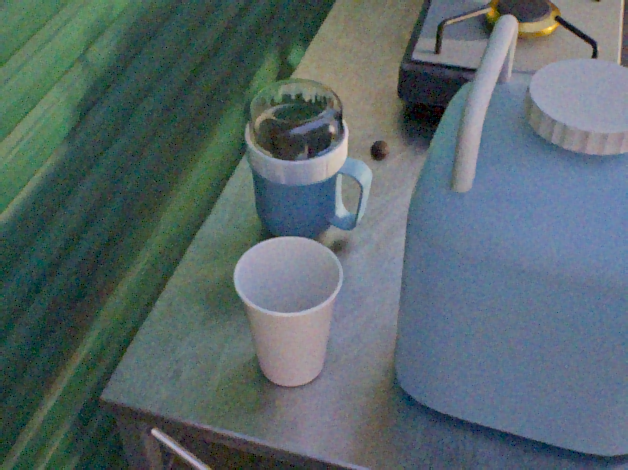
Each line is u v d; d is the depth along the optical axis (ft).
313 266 2.540
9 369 3.559
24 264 3.544
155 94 4.387
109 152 4.051
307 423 2.500
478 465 2.402
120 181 4.175
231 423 2.501
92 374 4.377
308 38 6.720
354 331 2.743
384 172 3.296
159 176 4.598
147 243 4.687
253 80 5.783
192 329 2.750
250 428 2.488
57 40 3.405
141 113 4.277
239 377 2.616
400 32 4.007
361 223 3.096
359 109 3.582
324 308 2.361
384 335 2.731
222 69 5.126
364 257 2.975
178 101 4.628
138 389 2.586
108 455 4.701
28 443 3.847
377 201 3.179
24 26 3.174
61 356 3.956
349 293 2.857
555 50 3.482
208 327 2.755
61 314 3.886
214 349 2.692
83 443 4.410
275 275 2.575
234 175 3.285
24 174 3.373
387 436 2.469
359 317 2.784
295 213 2.885
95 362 4.315
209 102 5.050
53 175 3.586
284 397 2.564
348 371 2.632
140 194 4.405
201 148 5.064
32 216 3.485
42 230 3.649
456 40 3.537
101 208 4.056
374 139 3.440
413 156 3.364
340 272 2.408
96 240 4.060
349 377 2.616
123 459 4.931
